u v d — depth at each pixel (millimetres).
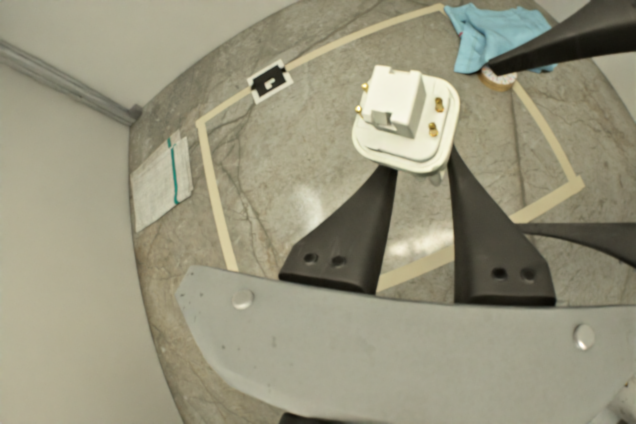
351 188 331
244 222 376
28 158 266
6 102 213
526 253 54
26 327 190
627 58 126
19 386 134
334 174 342
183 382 369
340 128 351
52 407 164
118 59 395
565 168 231
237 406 328
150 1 315
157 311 412
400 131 68
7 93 213
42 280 247
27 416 118
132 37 367
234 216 384
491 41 239
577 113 226
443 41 318
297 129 374
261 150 388
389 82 60
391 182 105
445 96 66
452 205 98
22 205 243
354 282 66
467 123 291
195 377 362
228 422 328
